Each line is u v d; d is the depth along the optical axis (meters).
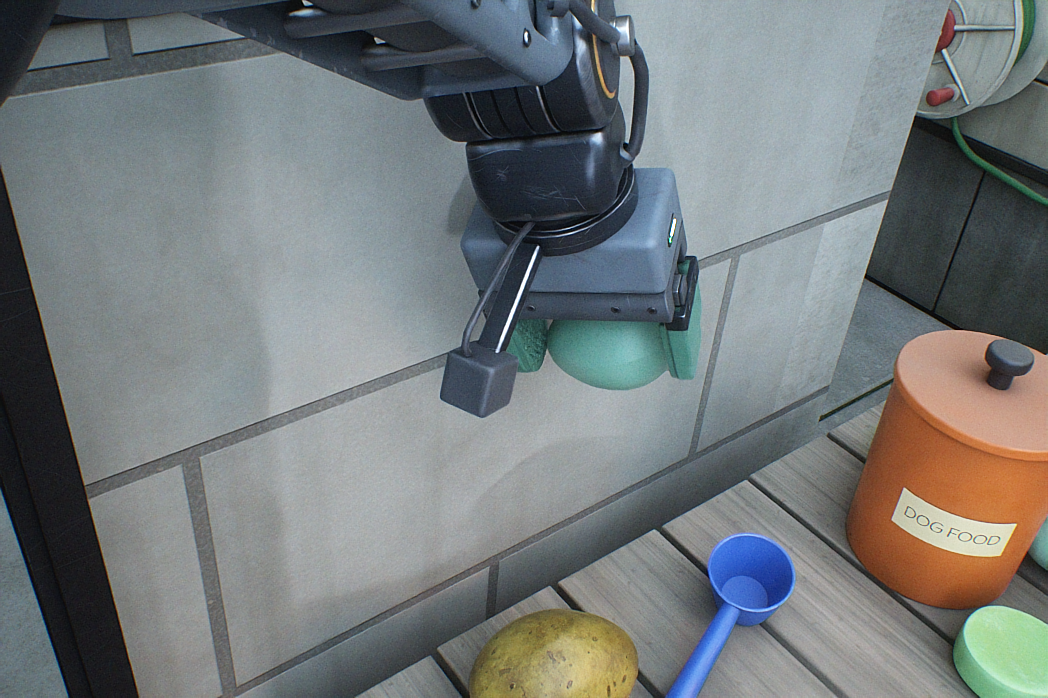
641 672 0.615
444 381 0.416
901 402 0.633
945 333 0.677
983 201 1.999
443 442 0.618
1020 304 2.003
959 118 1.983
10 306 0.407
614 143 0.425
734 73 0.607
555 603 0.651
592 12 0.345
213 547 0.544
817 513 0.738
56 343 0.425
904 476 0.640
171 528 0.518
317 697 0.675
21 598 1.390
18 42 0.113
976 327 2.100
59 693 1.276
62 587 0.497
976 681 0.611
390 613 0.677
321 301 0.502
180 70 0.397
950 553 0.642
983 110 1.937
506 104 0.384
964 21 1.741
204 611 0.565
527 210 0.429
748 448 0.883
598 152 0.410
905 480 0.640
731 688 0.609
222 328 0.474
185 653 0.573
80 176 0.395
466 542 0.689
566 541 0.772
